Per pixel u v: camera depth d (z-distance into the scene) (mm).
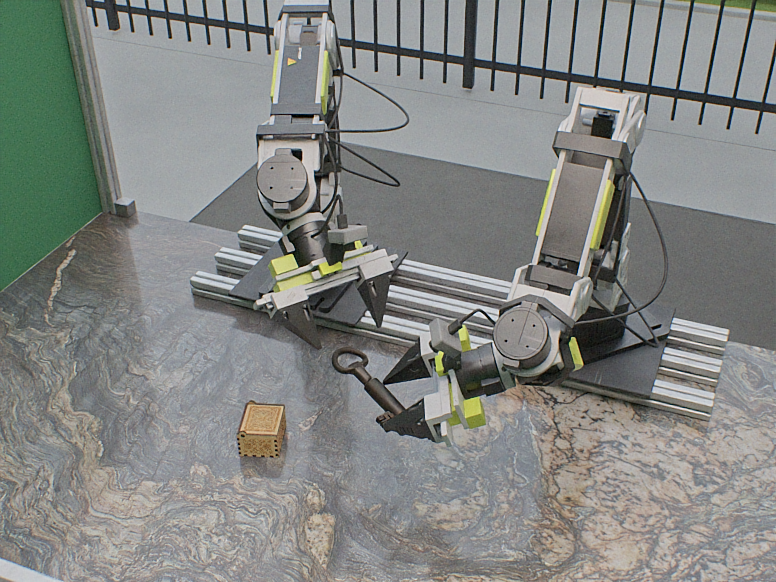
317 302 1571
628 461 1338
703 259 3381
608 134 1224
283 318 1223
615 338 1482
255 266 1673
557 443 1368
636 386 1410
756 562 1196
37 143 1685
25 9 1591
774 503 1274
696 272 3316
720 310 3137
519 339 1084
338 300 1588
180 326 1596
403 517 1259
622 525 1246
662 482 1306
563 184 1189
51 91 1690
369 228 3565
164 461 1345
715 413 1416
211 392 1462
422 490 1297
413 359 1241
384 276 1276
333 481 1312
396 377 1248
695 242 3470
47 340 1568
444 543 1224
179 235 1826
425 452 1355
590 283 1178
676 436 1377
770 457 1342
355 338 1566
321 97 1321
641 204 3692
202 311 1629
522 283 1179
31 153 1677
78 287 1689
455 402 1134
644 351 1475
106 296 1667
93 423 1408
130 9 5048
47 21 1644
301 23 1466
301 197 1192
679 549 1213
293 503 1280
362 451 1358
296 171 1187
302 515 1263
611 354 1463
